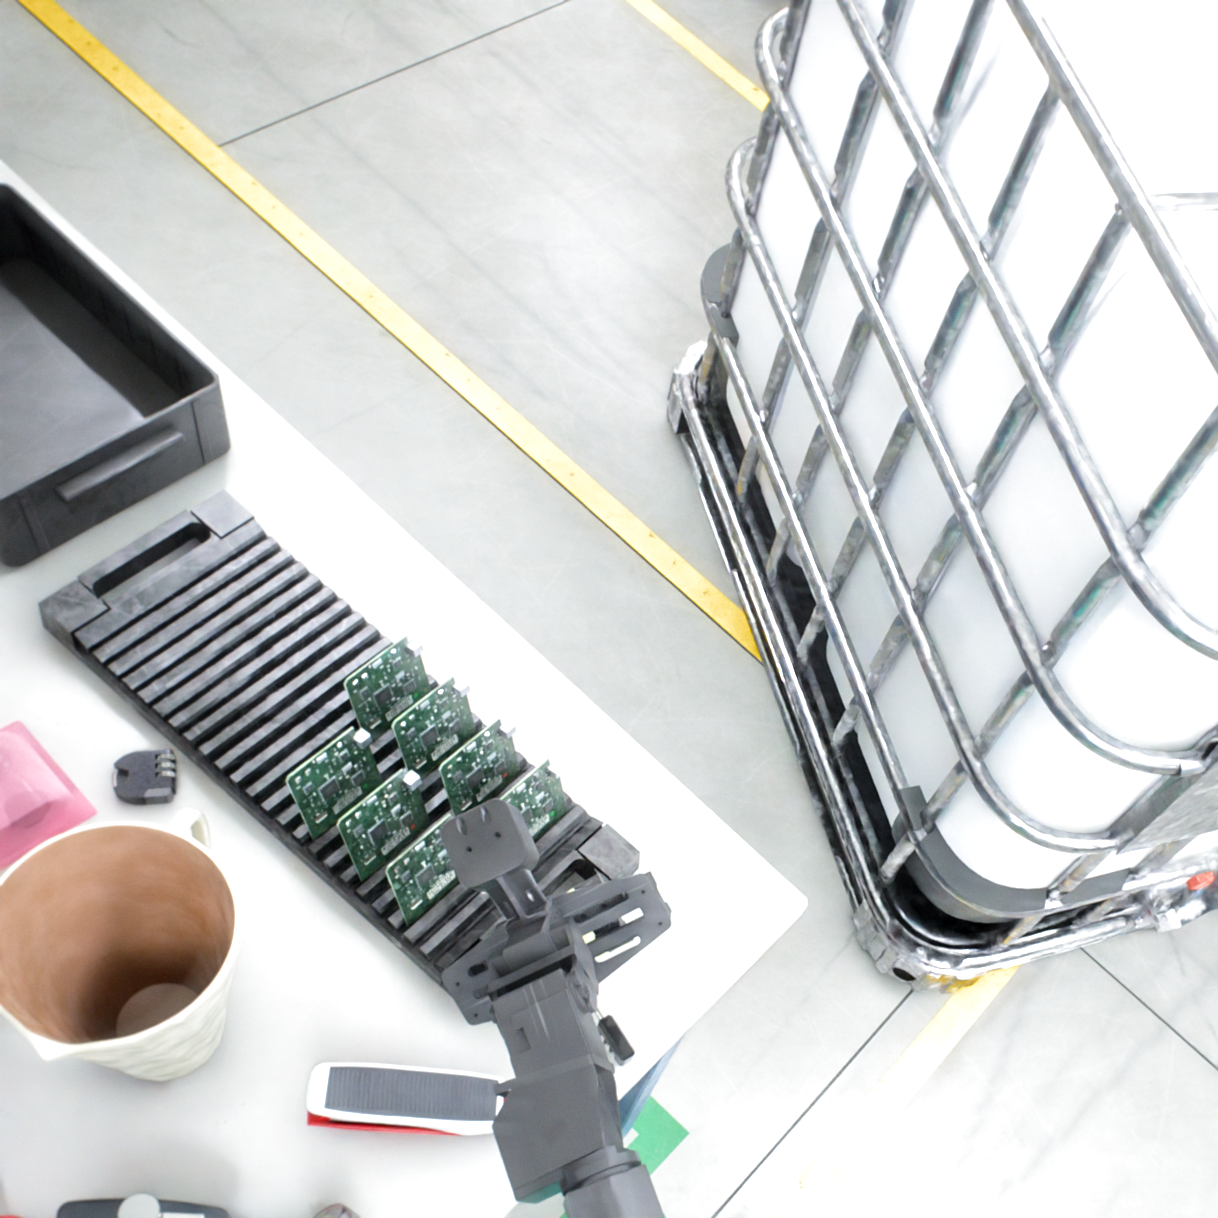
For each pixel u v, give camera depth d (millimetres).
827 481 1927
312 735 1056
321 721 1055
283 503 1168
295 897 1014
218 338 2273
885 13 1497
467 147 2635
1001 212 1366
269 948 992
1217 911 2267
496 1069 994
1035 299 1374
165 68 2524
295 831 1008
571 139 2723
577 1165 734
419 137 2614
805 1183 1875
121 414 1153
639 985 1052
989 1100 2004
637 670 2188
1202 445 1149
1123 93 1320
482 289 2477
